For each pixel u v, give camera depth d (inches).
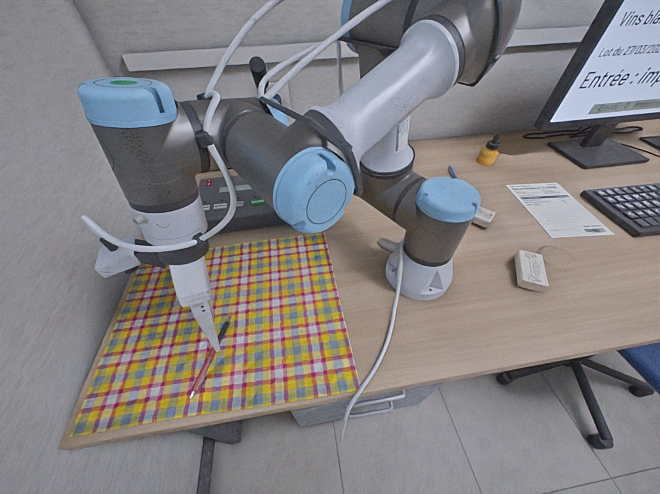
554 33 28.64
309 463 35.83
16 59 16.56
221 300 19.81
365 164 16.70
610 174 29.84
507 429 37.91
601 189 27.00
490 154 30.56
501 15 7.99
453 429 38.04
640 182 28.70
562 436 37.23
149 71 26.16
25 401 14.55
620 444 36.49
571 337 17.40
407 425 38.48
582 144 33.12
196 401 15.31
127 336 18.06
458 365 16.37
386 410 28.52
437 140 36.14
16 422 13.99
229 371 16.38
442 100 32.87
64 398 16.76
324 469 35.38
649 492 33.22
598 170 30.43
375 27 10.54
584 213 25.50
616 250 22.32
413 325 18.20
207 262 22.34
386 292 20.03
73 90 20.75
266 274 21.36
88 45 23.07
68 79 20.41
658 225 23.18
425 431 37.96
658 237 23.22
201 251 11.56
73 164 19.82
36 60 17.92
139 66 25.20
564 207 26.15
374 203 18.41
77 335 18.27
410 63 8.08
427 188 15.30
